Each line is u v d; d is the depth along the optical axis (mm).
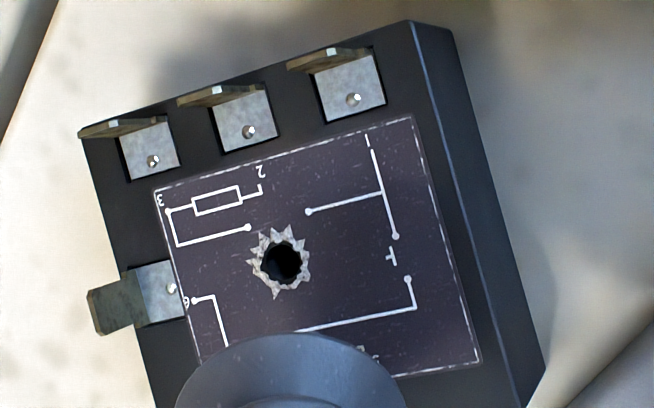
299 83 116
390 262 114
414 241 113
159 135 125
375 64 113
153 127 125
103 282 154
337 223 116
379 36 112
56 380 160
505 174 127
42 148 155
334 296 117
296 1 136
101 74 149
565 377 127
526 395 114
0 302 162
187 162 123
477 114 128
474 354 111
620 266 123
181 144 123
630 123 120
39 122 155
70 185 154
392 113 112
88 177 153
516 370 113
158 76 146
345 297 117
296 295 119
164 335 128
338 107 115
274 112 118
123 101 149
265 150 119
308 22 135
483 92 127
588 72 122
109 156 128
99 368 156
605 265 124
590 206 123
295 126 117
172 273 127
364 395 92
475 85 127
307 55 104
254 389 90
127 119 117
